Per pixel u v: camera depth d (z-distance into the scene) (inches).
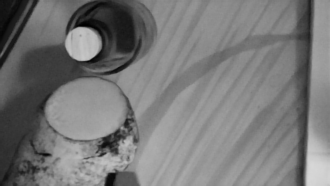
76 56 9.21
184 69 13.04
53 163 11.00
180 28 12.87
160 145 13.49
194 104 13.17
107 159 10.98
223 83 12.98
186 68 13.03
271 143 13.09
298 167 13.11
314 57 12.22
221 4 12.63
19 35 13.18
